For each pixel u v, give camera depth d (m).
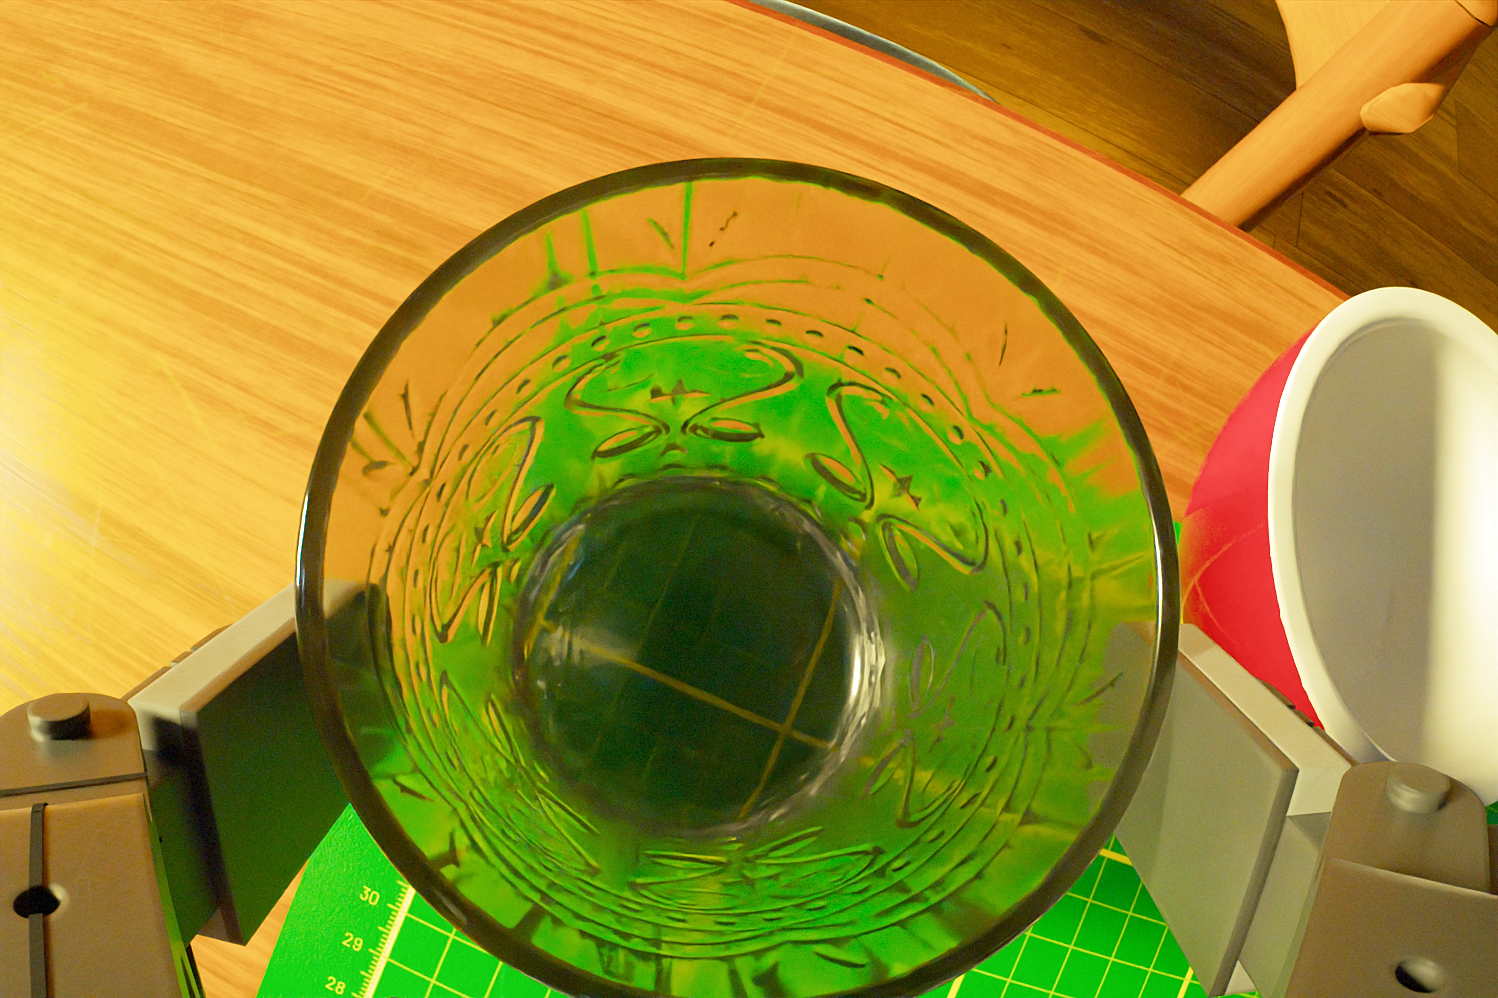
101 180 0.194
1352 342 0.143
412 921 0.162
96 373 0.182
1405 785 0.055
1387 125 0.291
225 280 0.191
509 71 0.211
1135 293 0.214
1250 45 1.213
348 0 0.212
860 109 0.218
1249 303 0.218
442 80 0.208
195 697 0.066
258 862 0.072
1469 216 1.200
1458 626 0.168
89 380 0.182
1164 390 0.208
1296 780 0.063
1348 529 0.190
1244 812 0.068
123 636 0.170
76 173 0.193
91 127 0.197
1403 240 1.160
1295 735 0.069
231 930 0.068
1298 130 0.327
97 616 0.170
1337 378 0.167
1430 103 0.270
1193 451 0.205
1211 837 0.073
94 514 0.175
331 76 0.206
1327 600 0.189
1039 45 1.151
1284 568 0.130
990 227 0.213
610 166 0.207
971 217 0.213
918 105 0.220
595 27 0.216
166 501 0.178
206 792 0.065
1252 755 0.068
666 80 0.214
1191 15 1.211
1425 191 1.195
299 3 0.211
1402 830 0.052
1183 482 0.203
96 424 0.180
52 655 0.167
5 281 0.185
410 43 0.210
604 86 0.212
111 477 0.178
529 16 0.215
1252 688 0.079
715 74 0.216
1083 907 0.175
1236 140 1.156
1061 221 0.216
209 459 0.181
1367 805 0.055
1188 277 0.217
